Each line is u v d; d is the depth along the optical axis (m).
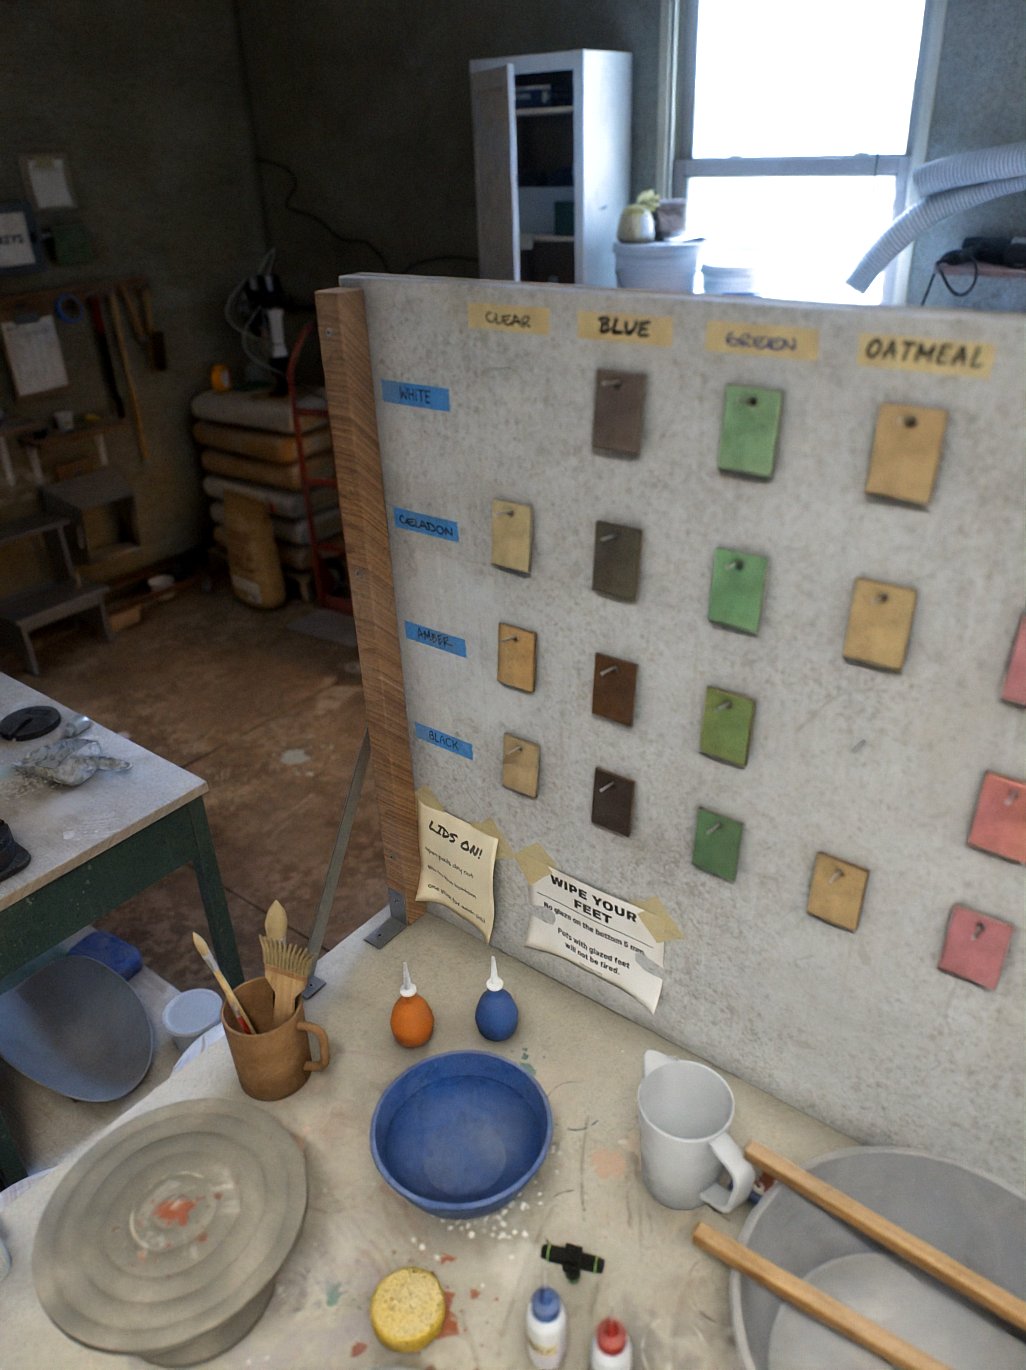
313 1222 1.038
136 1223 0.912
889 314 0.730
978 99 2.690
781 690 0.920
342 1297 0.968
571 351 0.913
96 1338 0.823
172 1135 0.995
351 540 1.158
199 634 4.132
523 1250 1.004
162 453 4.473
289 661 3.885
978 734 0.819
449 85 3.683
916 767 0.866
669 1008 1.203
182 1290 0.857
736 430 0.832
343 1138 1.125
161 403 4.401
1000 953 0.878
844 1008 1.029
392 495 1.140
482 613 1.126
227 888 2.708
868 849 0.932
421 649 1.219
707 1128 1.071
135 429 4.335
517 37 3.441
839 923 0.972
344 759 3.252
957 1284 0.837
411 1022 1.207
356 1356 0.920
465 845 1.312
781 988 1.074
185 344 4.415
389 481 1.133
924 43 2.773
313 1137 1.128
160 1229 0.906
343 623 4.160
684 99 3.245
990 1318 0.925
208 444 4.404
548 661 1.092
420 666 1.233
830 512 0.821
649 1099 1.055
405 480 1.117
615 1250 1.000
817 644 0.878
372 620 1.194
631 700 1.026
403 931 1.419
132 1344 0.818
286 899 2.658
